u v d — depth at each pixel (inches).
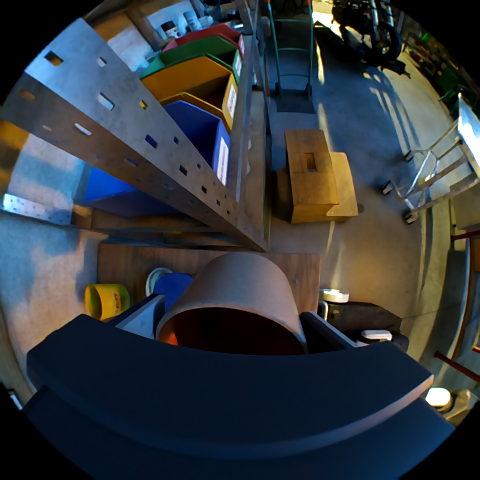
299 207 31.79
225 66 10.30
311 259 11.96
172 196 5.37
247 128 13.25
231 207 9.40
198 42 9.74
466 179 21.28
